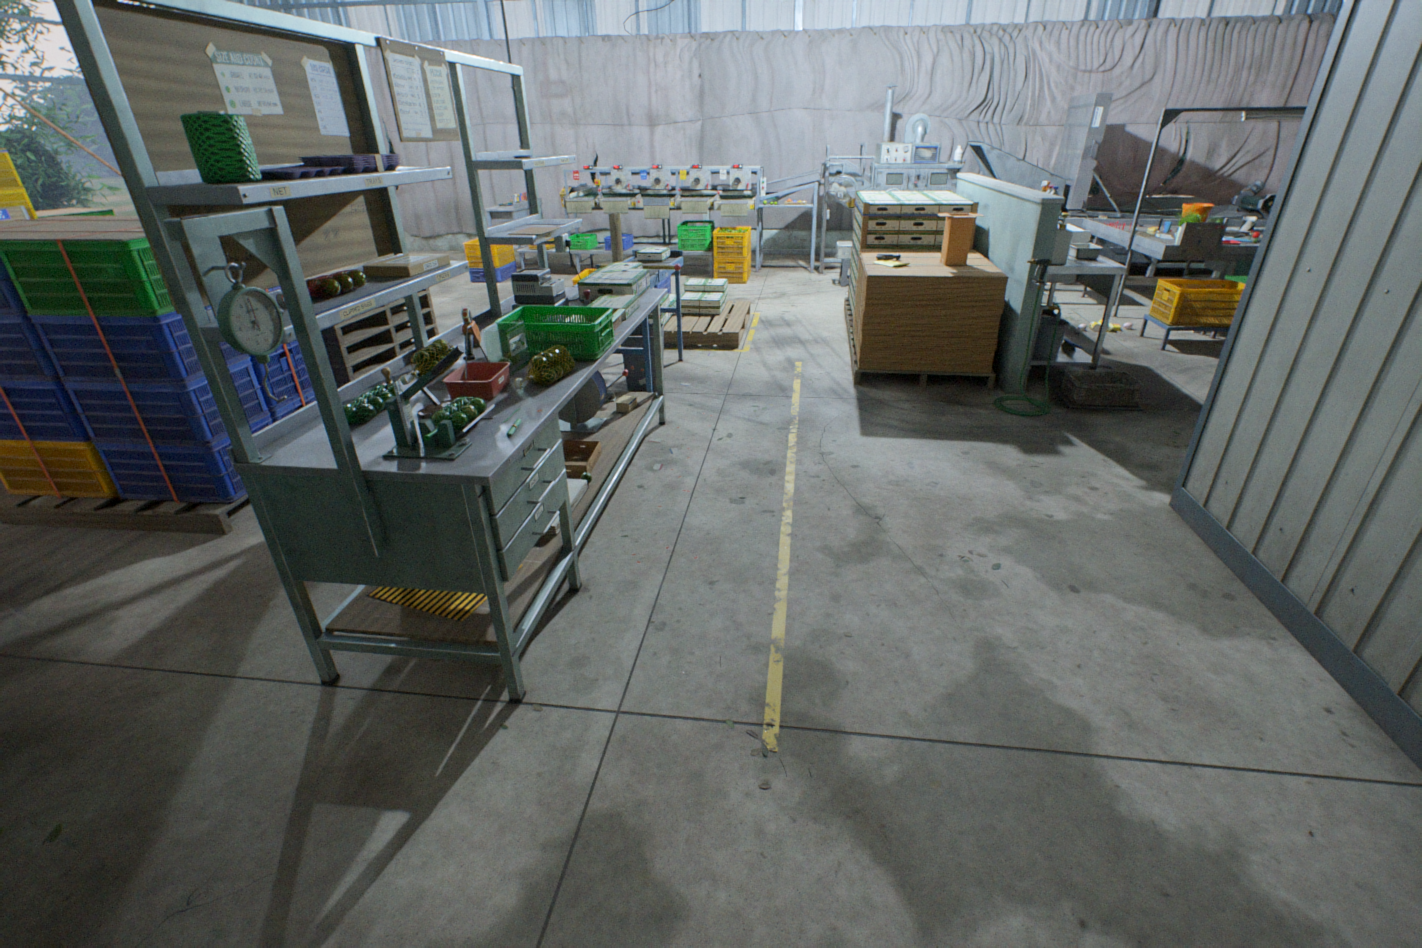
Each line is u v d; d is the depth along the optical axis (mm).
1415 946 1503
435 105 2661
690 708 2150
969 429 4134
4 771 1964
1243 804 1823
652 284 4272
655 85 9352
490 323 3217
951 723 2084
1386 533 2068
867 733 2054
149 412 2944
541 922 1570
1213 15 8351
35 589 2761
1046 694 2186
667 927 1557
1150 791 1862
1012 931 1541
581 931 1551
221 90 1758
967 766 1942
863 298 4811
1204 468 3014
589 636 2464
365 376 2391
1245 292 2776
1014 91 8815
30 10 18361
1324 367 2337
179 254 1622
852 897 1613
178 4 1589
